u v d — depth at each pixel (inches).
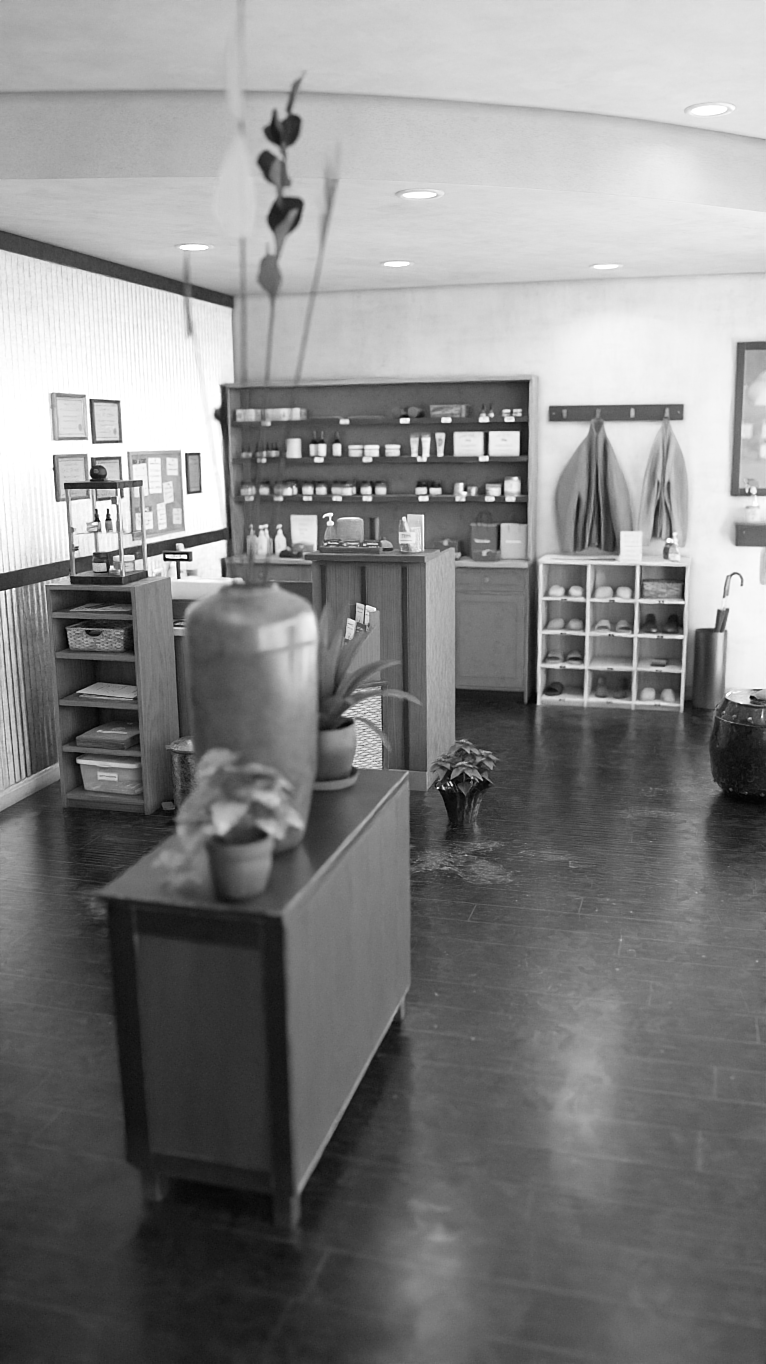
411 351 281.97
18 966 141.94
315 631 97.25
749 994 132.36
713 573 273.41
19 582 204.77
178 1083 93.20
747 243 217.01
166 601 202.47
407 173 162.47
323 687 115.39
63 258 213.16
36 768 214.43
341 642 114.94
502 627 276.63
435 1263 89.40
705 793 207.44
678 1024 125.92
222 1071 91.72
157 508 256.83
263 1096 91.15
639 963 140.87
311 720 97.92
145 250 218.08
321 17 128.49
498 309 274.07
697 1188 97.88
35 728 214.33
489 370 277.76
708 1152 102.90
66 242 207.07
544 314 271.39
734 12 127.23
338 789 117.32
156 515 256.59
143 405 249.43
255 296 289.81
